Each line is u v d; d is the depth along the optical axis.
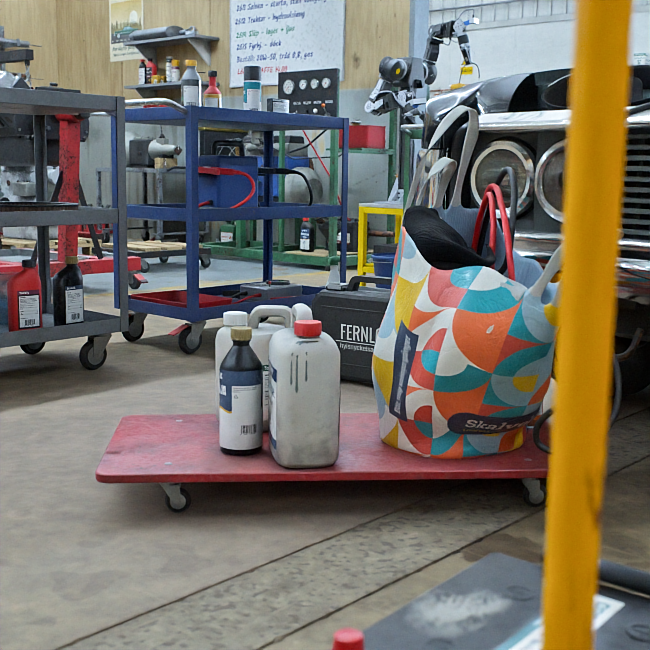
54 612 1.390
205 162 3.572
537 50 11.658
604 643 0.865
